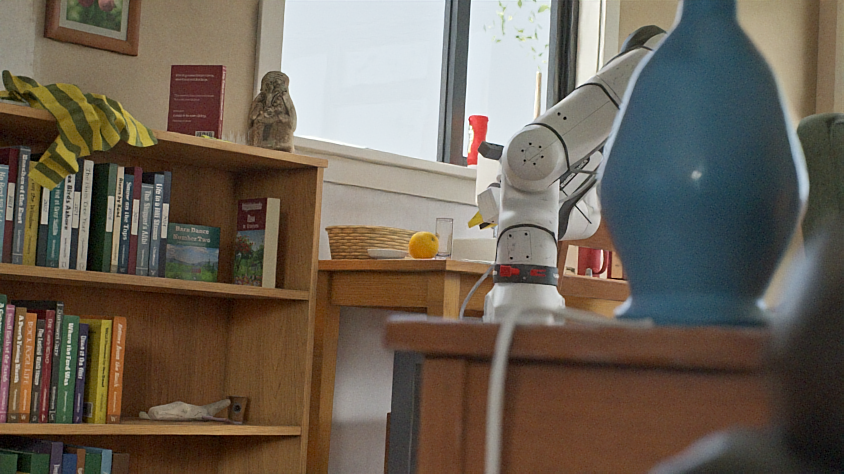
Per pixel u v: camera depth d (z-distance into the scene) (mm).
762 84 1079
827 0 5330
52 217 2867
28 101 2895
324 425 3520
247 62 3522
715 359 871
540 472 976
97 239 2965
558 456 968
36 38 3129
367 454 3775
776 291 5124
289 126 3272
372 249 3385
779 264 1093
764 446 431
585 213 3188
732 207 1047
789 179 1065
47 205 2860
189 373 3370
